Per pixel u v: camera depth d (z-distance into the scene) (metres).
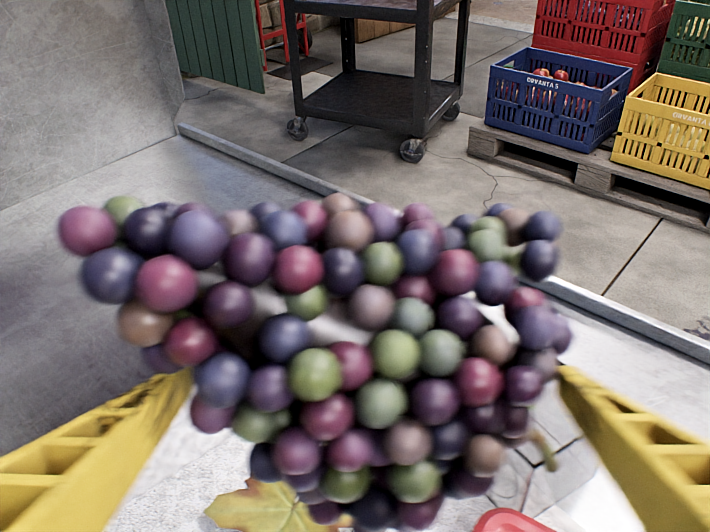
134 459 0.122
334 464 0.139
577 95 2.282
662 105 2.086
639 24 2.347
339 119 2.699
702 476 0.108
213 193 0.779
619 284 1.944
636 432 0.116
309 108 2.739
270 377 0.133
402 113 2.652
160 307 0.125
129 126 0.866
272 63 3.872
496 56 3.819
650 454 0.106
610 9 2.389
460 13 2.720
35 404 0.501
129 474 0.120
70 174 0.825
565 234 2.185
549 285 0.583
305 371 0.128
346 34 3.044
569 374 0.150
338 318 0.146
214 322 0.131
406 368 0.140
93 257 0.125
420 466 0.145
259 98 3.383
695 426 0.457
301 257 0.133
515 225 0.183
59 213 0.754
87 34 0.766
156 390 0.140
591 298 0.558
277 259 0.134
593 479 0.425
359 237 0.149
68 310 0.599
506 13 4.655
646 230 2.186
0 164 0.746
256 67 3.186
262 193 0.773
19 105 0.736
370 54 3.941
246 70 3.253
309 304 0.141
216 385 0.131
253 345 0.145
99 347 0.554
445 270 0.153
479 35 4.200
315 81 3.569
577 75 2.563
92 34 0.771
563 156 2.405
